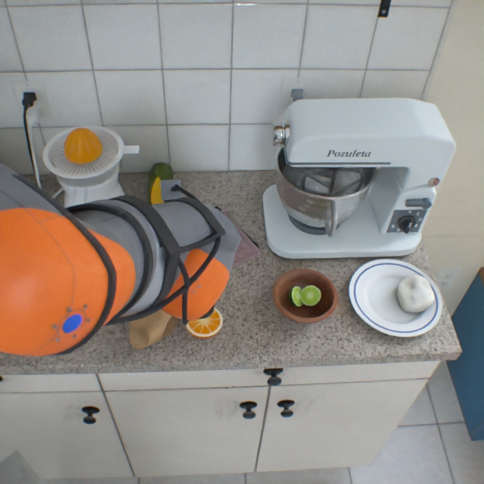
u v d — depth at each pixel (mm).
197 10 1080
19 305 390
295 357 1069
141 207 630
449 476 1794
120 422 1340
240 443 1492
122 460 1550
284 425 1410
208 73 1192
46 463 1545
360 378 1226
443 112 1311
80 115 1255
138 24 1095
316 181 1293
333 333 1108
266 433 1446
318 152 1049
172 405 1278
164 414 1316
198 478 1771
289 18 1104
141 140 1322
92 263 436
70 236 432
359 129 1037
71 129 1200
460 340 1954
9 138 1291
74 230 443
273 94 1243
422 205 1154
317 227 1231
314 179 1187
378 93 1256
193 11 1081
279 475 1786
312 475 1788
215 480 1768
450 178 1483
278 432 1445
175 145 1340
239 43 1141
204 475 1778
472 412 1863
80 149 1113
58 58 1141
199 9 1079
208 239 699
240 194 1360
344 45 1158
